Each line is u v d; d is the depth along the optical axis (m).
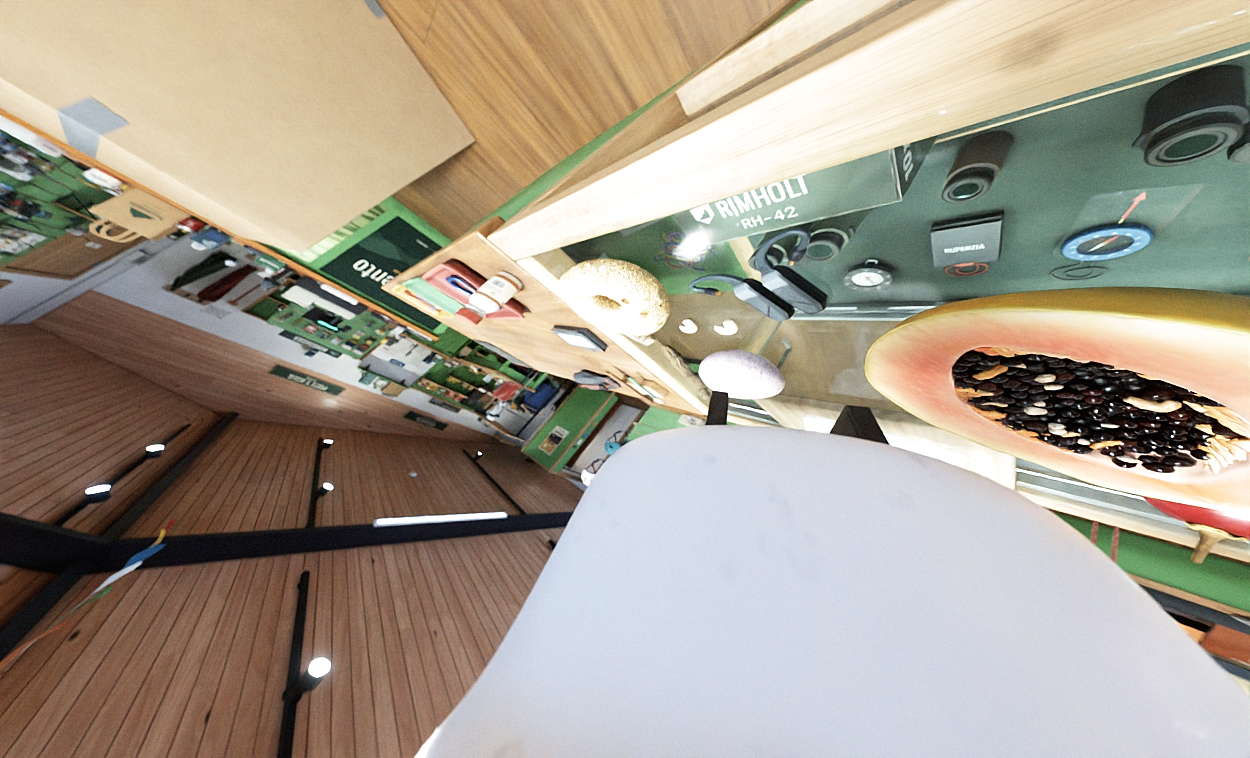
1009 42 0.084
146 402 3.676
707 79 0.382
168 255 4.010
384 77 1.059
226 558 2.219
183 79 0.791
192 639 1.685
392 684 1.736
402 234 2.328
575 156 0.825
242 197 0.940
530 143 1.234
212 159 0.873
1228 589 1.779
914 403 0.167
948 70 0.093
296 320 3.678
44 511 2.035
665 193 0.179
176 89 0.789
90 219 2.456
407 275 0.673
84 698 1.354
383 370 5.650
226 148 0.882
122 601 1.775
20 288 2.964
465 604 2.422
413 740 1.520
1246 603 1.728
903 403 0.172
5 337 3.110
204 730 1.361
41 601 1.575
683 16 0.702
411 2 0.934
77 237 2.869
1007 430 0.154
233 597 1.974
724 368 0.285
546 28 0.842
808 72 0.109
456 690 1.796
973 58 0.089
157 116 0.786
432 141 1.236
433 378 6.166
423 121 1.188
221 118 0.856
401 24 1.011
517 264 0.367
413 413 6.061
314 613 2.019
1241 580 1.777
